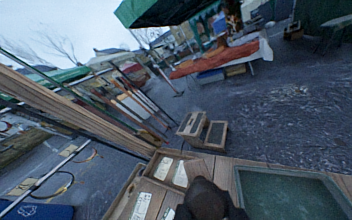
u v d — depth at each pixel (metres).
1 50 0.241
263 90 1.561
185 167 0.120
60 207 1.175
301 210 0.203
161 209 0.303
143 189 0.375
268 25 5.155
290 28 2.900
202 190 0.071
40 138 5.492
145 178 0.373
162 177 0.375
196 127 0.953
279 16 5.366
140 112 2.341
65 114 0.279
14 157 4.819
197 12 3.334
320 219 0.187
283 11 5.135
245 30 2.384
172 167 0.392
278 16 5.393
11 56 0.250
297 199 0.215
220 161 0.343
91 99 6.208
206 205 0.067
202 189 0.072
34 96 0.243
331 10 1.774
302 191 0.221
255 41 1.552
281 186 0.239
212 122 1.191
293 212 0.205
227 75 2.473
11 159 4.753
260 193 0.244
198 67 2.133
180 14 3.499
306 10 2.356
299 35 2.572
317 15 2.063
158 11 2.573
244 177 0.280
